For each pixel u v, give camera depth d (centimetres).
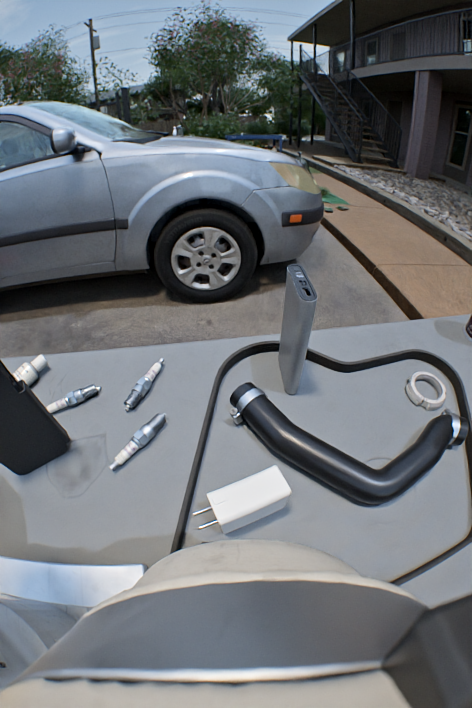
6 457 21.4
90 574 16.5
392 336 40.1
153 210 129.7
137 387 32.1
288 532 21.1
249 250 152.2
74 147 100.4
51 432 24.2
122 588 16.0
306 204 144.9
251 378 35.1
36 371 34.1
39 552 17.9
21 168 107.0
